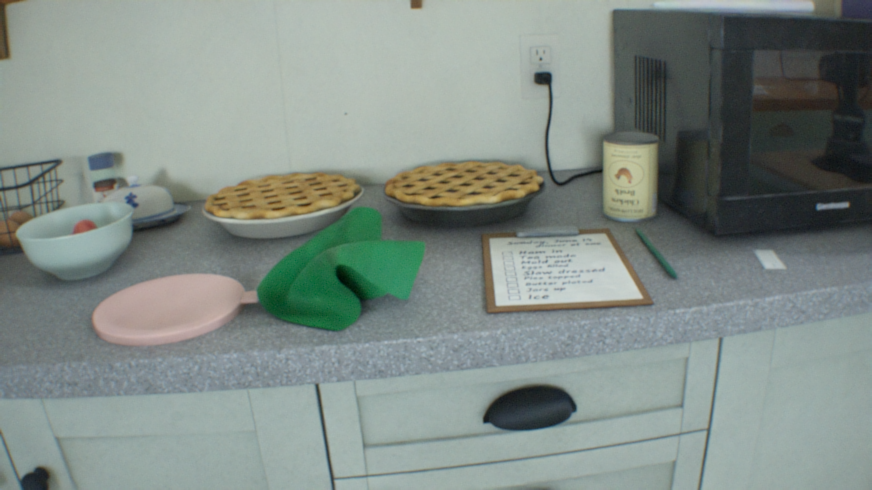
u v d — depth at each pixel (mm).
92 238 820
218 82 1156
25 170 1159
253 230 961
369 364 661
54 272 834
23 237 852
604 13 1188
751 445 800
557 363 729
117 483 731
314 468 738
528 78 1206
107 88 1135
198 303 742
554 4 1175
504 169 1119
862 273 725
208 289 780
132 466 726
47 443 698
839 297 700
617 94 1144
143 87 1142
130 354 647
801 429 814
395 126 1214
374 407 731
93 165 1109
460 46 1182
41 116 1133
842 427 824
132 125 1160
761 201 833
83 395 641
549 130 1244
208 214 978
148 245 977
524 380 740
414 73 1188
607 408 764
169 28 1117
